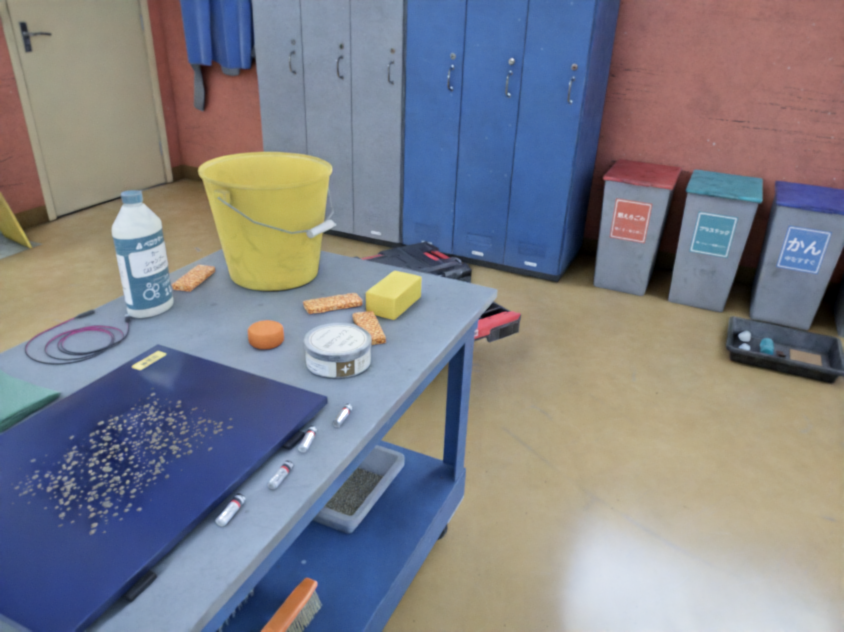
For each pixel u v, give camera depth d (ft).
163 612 2.373
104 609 2.330
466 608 5.352
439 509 5.254
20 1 11.497
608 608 5.406
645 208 10.193
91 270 10.928
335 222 12.514
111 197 14.151
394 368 3.908
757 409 8.068
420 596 5.438
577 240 11.856
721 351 9.327
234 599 2.735
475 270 11.570
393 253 9.065
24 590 2.347
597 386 8.386
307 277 4.879
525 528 6.160
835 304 10.533
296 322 4.372
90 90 13.119
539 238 10.922
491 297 4.866
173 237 12.403
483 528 6.139
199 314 4.418
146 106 14.447
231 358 3.936
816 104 9.962
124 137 14.107
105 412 3.295
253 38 13.388
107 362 3.842
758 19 9.829
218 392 3.489
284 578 4.596
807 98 9.979
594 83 10.122
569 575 5.692
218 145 15.051
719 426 7.722
